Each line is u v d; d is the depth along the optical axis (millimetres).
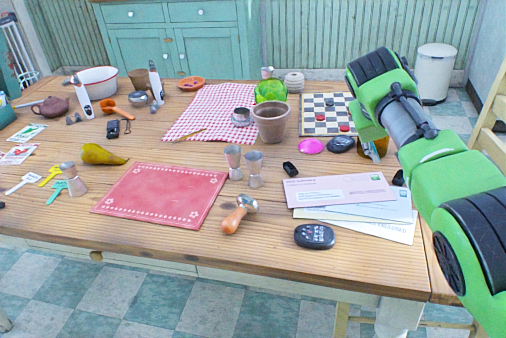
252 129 1159
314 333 1376
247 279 853
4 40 1304
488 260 259
